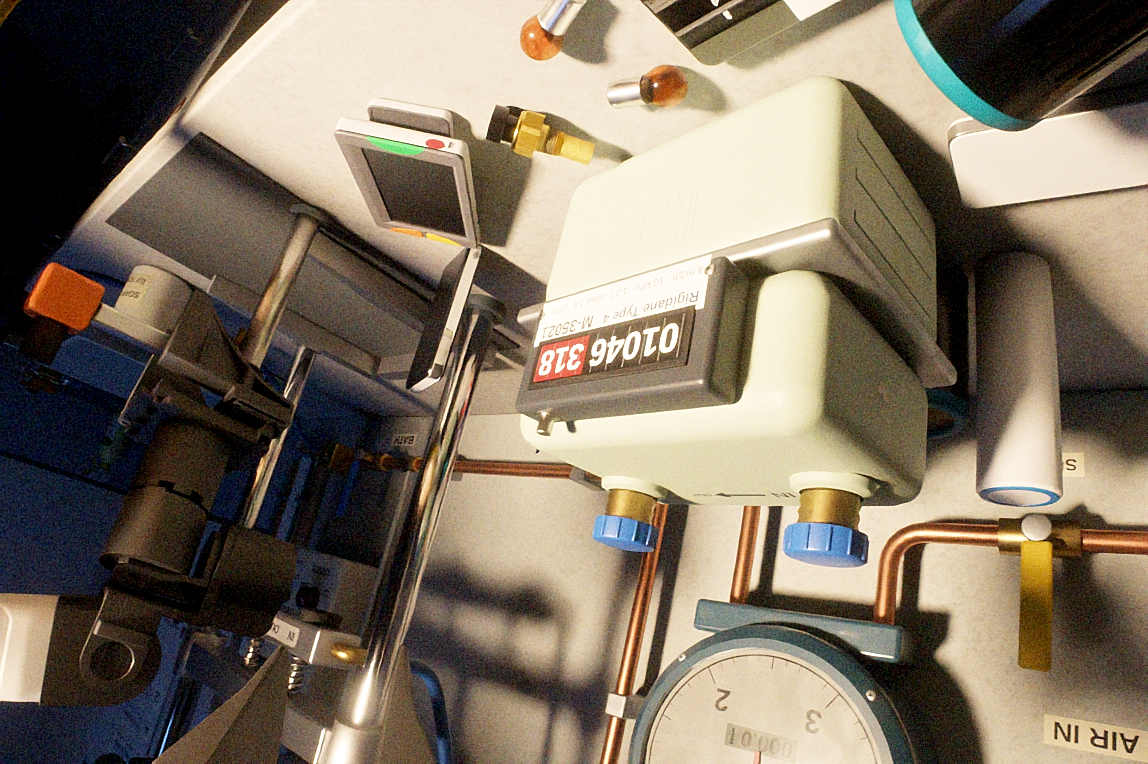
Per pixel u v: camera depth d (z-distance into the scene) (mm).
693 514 741
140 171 561
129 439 2302
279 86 416
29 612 341
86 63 1817
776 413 256
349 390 1107
